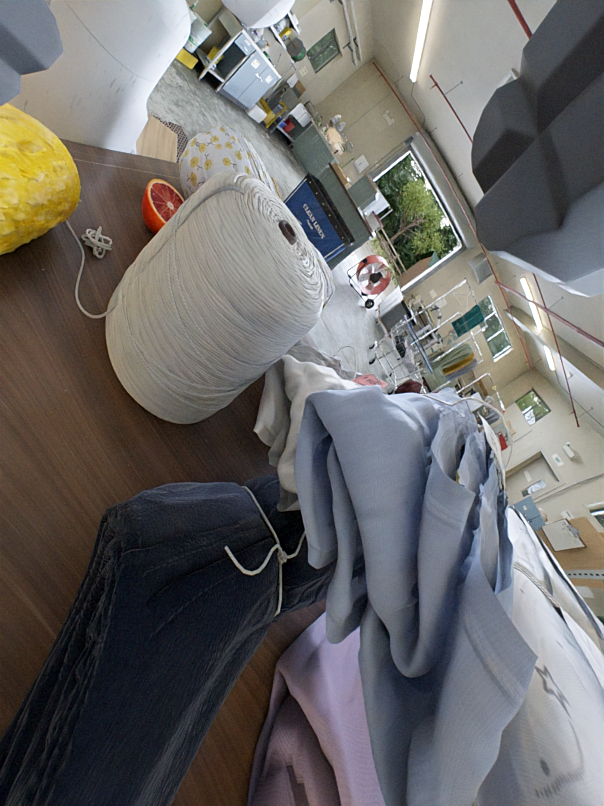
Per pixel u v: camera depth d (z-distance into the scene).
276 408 0.227
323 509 0.123
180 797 0.113
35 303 0.144
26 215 0.122
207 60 2.818
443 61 3.337
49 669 0.092
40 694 0.090
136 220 0.279
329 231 2.440
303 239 0.229
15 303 0.134
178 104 2.045
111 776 0.075
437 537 0.081
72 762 0.070
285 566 0.159
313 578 0.168
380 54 5.491
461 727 0.062
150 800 0.083
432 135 5.807
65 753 0.072
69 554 0.110
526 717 0.110
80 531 0.115
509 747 0.107
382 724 0.083
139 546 0.099
